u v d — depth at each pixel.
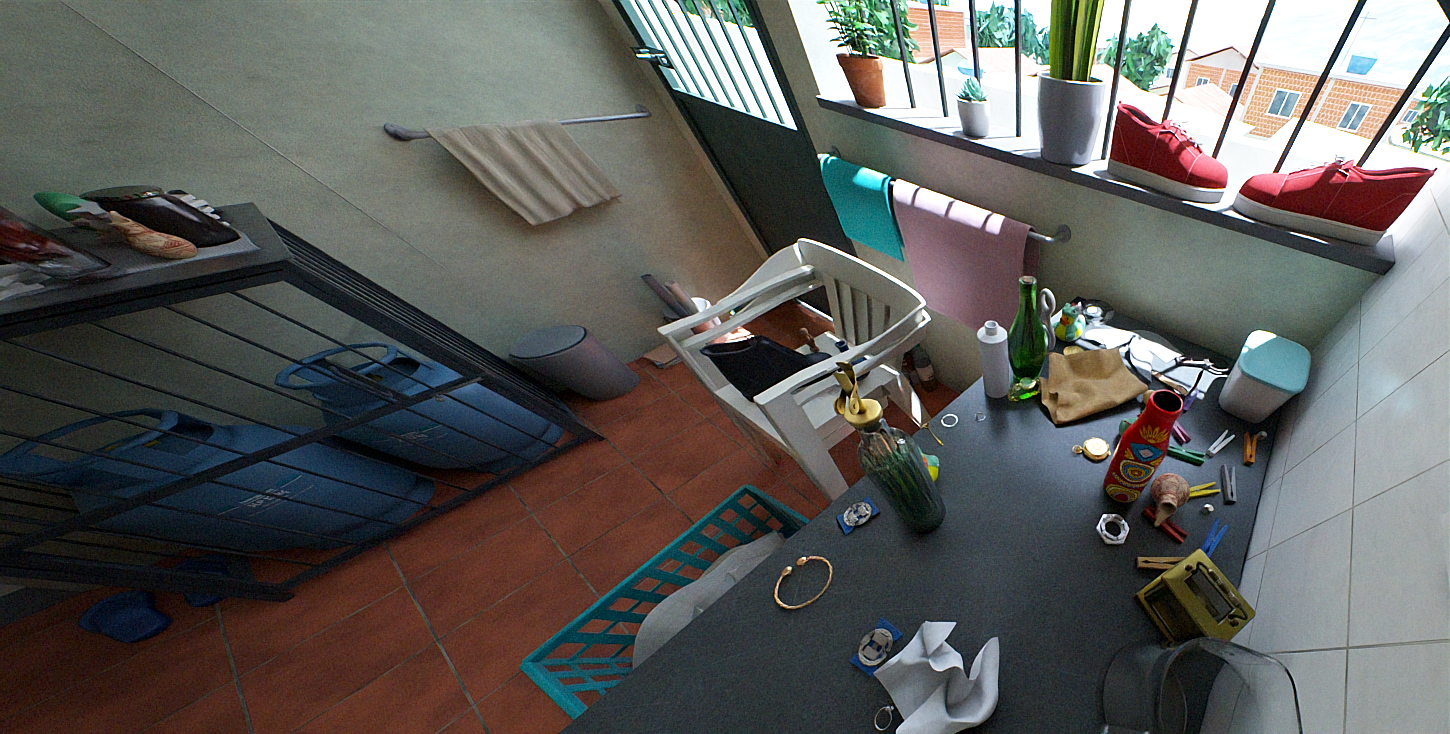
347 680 0.936
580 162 1.316
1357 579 0.291
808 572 0.444
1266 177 0.614
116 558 1.018
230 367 1.026
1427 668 0.204
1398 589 0.250
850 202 1.077
